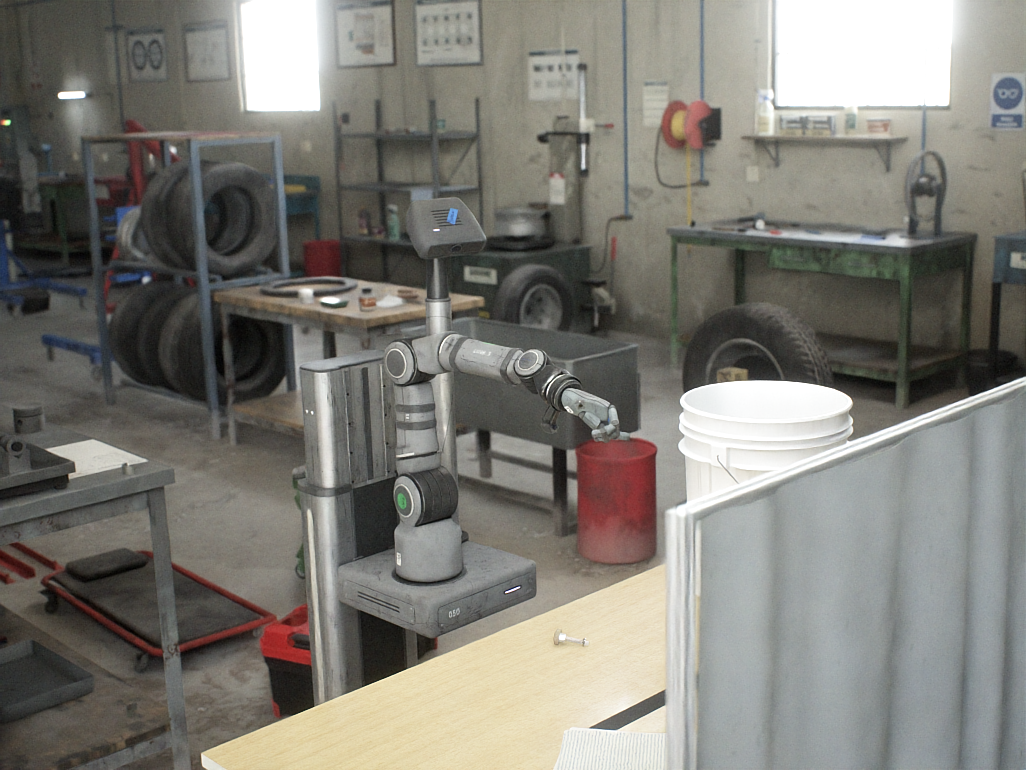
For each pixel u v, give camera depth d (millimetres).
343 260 10624
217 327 6741
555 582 4700
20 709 3328
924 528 1455
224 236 7081
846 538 1325
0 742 3213
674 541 1187
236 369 7313
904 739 1507
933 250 6928
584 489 4851
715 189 8445
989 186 7119
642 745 1899
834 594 1330
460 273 8768
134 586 4482
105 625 4210
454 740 1933
